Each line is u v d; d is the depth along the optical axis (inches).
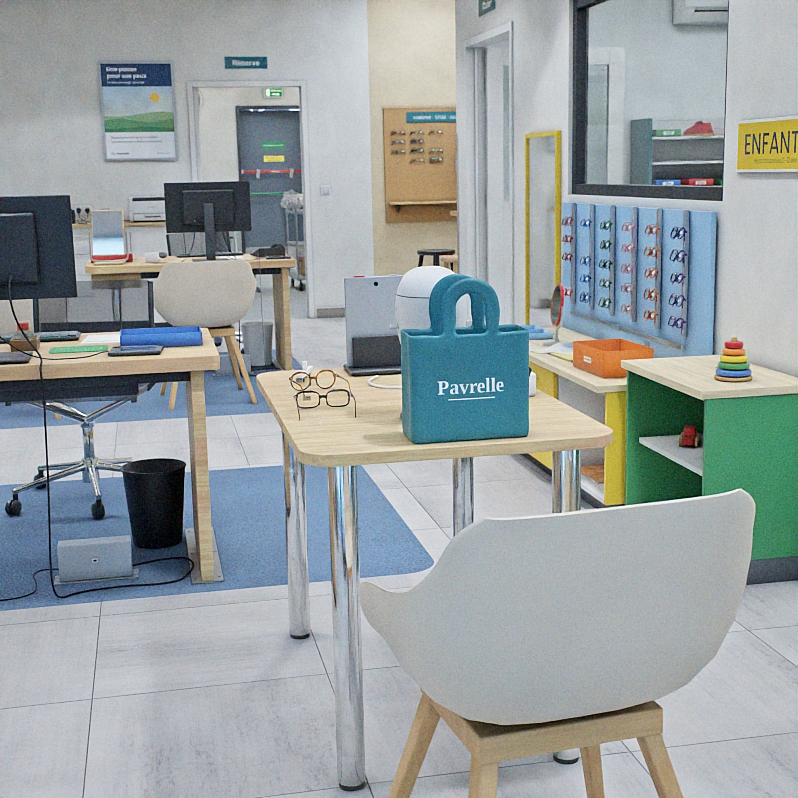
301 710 117.02
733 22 162.38
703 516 69.75
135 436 240.69
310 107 413.15
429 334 99.38
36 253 144.52
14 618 143.22
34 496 197.38
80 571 155.03
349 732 100.63
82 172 401.81
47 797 102.00
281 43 407.55
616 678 72.31
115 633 137.74
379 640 133.85
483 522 65.95
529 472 205.57
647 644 71.80
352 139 417.91
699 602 72.07
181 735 112.47
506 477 202.60
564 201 230.65
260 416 257.58
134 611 144.49
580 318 222.16
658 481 170.13
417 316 102.16
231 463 216.60
